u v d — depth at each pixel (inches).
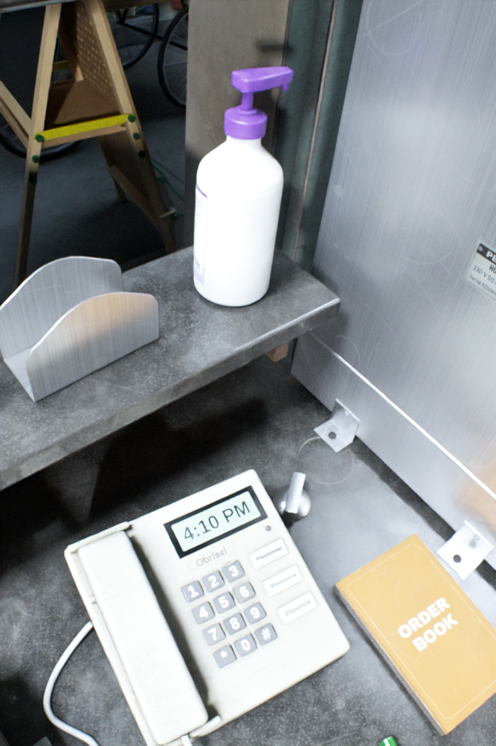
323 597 21.06
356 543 24.05
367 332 23.53
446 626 21.29
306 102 33.00
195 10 34.16
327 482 25.99
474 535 23.00
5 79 73.82
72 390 18.41
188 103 39.15
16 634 20.51
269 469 26.27
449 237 18.29
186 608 19.96
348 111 19.34
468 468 21.92
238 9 31.21
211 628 19.63
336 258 23.16
